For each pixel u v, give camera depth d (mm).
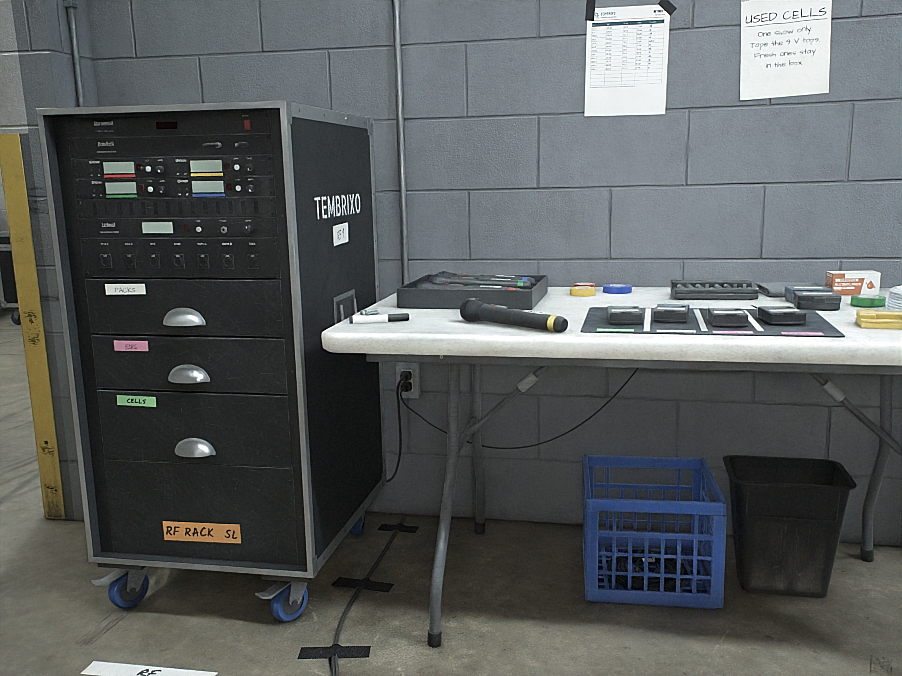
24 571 2365
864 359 1569
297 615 2063
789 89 2221
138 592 2152
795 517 2063
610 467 2521
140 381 1986
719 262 2342
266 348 1905
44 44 2403
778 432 2402
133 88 2588
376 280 2415
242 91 2521
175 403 1979
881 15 2149
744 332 1665
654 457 2333
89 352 2001
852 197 2244
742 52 2226
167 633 2022
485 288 2053
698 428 2445
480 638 1964
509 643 1941
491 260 2470
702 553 2312
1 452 3407
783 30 2198
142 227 1906
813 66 2199
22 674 1876
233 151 1828
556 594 2159
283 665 1876
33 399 2639
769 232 2301
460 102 2398
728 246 2329
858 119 2205
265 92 2507
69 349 1973
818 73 2200
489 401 2556
